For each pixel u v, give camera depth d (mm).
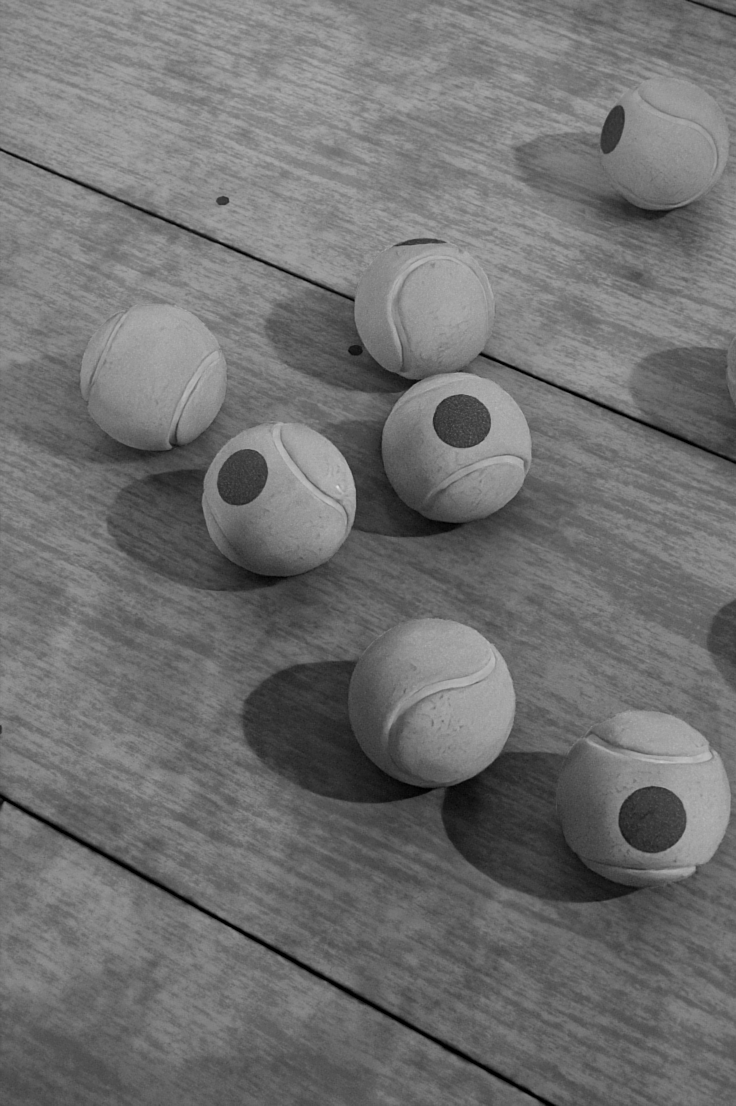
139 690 799
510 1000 712
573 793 714
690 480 879
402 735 727
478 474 815
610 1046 701
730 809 721
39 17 1100
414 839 755
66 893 737
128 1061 694
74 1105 683
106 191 1003
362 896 739
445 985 715
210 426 896
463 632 746
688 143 950
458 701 725
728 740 788
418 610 829
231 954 722
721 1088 691
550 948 726
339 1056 696
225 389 870
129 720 790
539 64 1079
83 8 1106
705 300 957
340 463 812
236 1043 699
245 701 797
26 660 808
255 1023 704
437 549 851
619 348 934
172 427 852
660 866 707
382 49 1085
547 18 1107
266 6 1110
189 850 751
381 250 977
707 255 978
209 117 1044
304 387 914
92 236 980
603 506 868
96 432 893
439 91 1061
